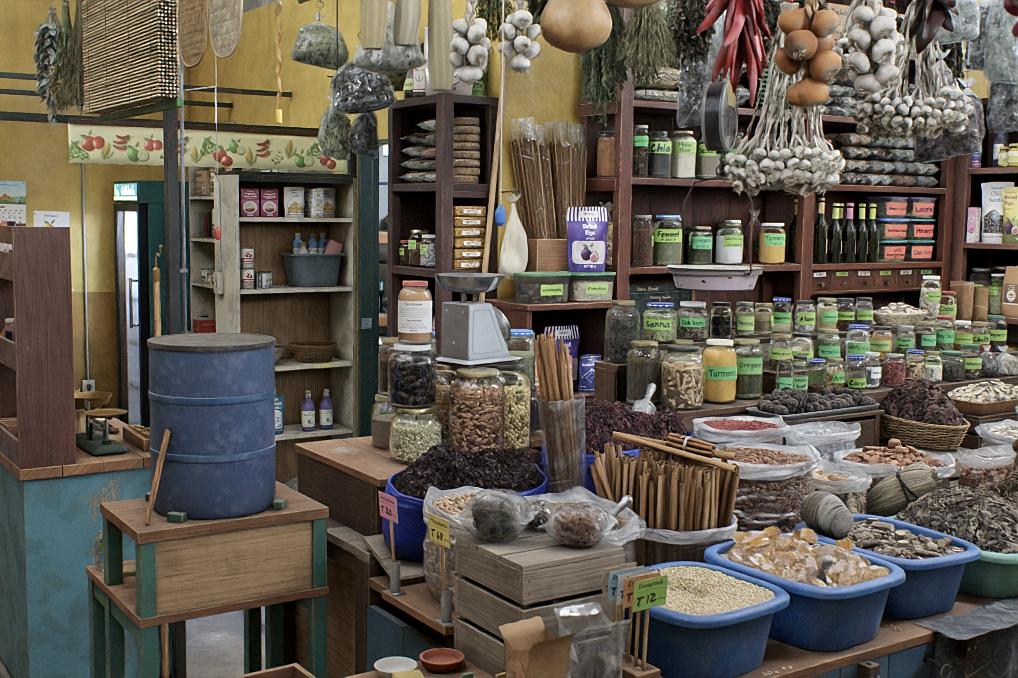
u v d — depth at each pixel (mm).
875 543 2907
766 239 5906
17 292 3936
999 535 3006
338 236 6758
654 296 5825
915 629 2775
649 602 2290
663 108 5392
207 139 6092
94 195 8514
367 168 6559
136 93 3442
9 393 4603
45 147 8301
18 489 4083
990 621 2836
